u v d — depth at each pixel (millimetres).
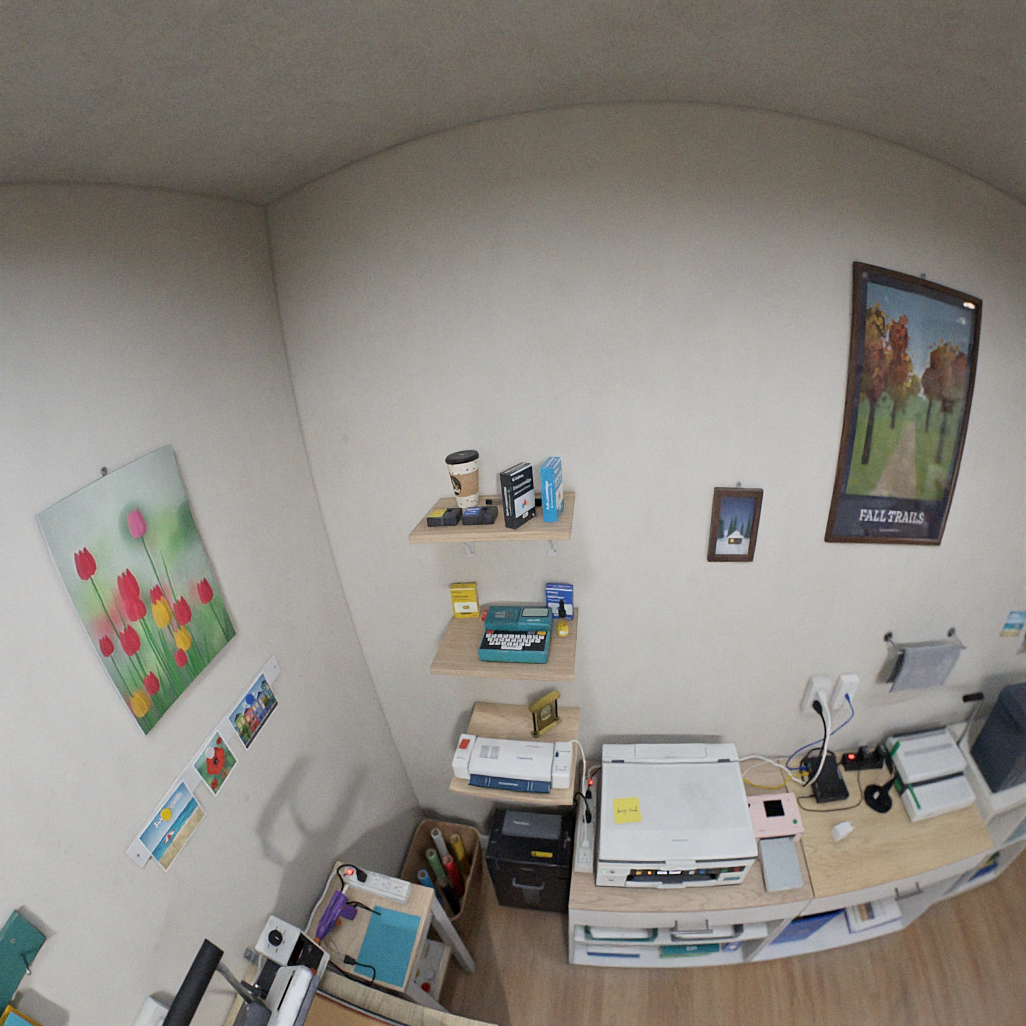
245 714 831
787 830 963
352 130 568
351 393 974
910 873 747
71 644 431
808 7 207
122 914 426
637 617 1113
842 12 187
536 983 1303
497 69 460
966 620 869
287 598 1009
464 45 387
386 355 916
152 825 539
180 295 592
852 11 177
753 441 842
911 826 859
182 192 521
